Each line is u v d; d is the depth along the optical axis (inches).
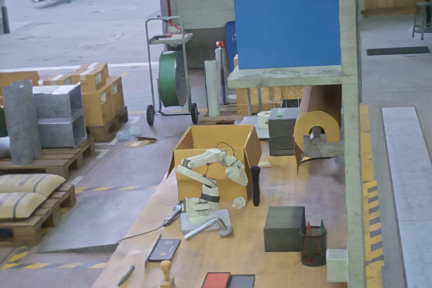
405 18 541.50
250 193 125.47
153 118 319.42
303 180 129.52
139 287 96.73
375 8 555.78
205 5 416.71
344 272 91.68
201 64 424.80
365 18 554.89
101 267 192.51
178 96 312.46
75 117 272.71
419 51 423.90
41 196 219.01
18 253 204.30
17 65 473.99
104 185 251.13
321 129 93.89
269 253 103.43
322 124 88.97
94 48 514.39
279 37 86.72
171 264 102.37
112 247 200.60
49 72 444.65
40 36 586.05
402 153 260.21
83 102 297.29
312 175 131.56
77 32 592.28
